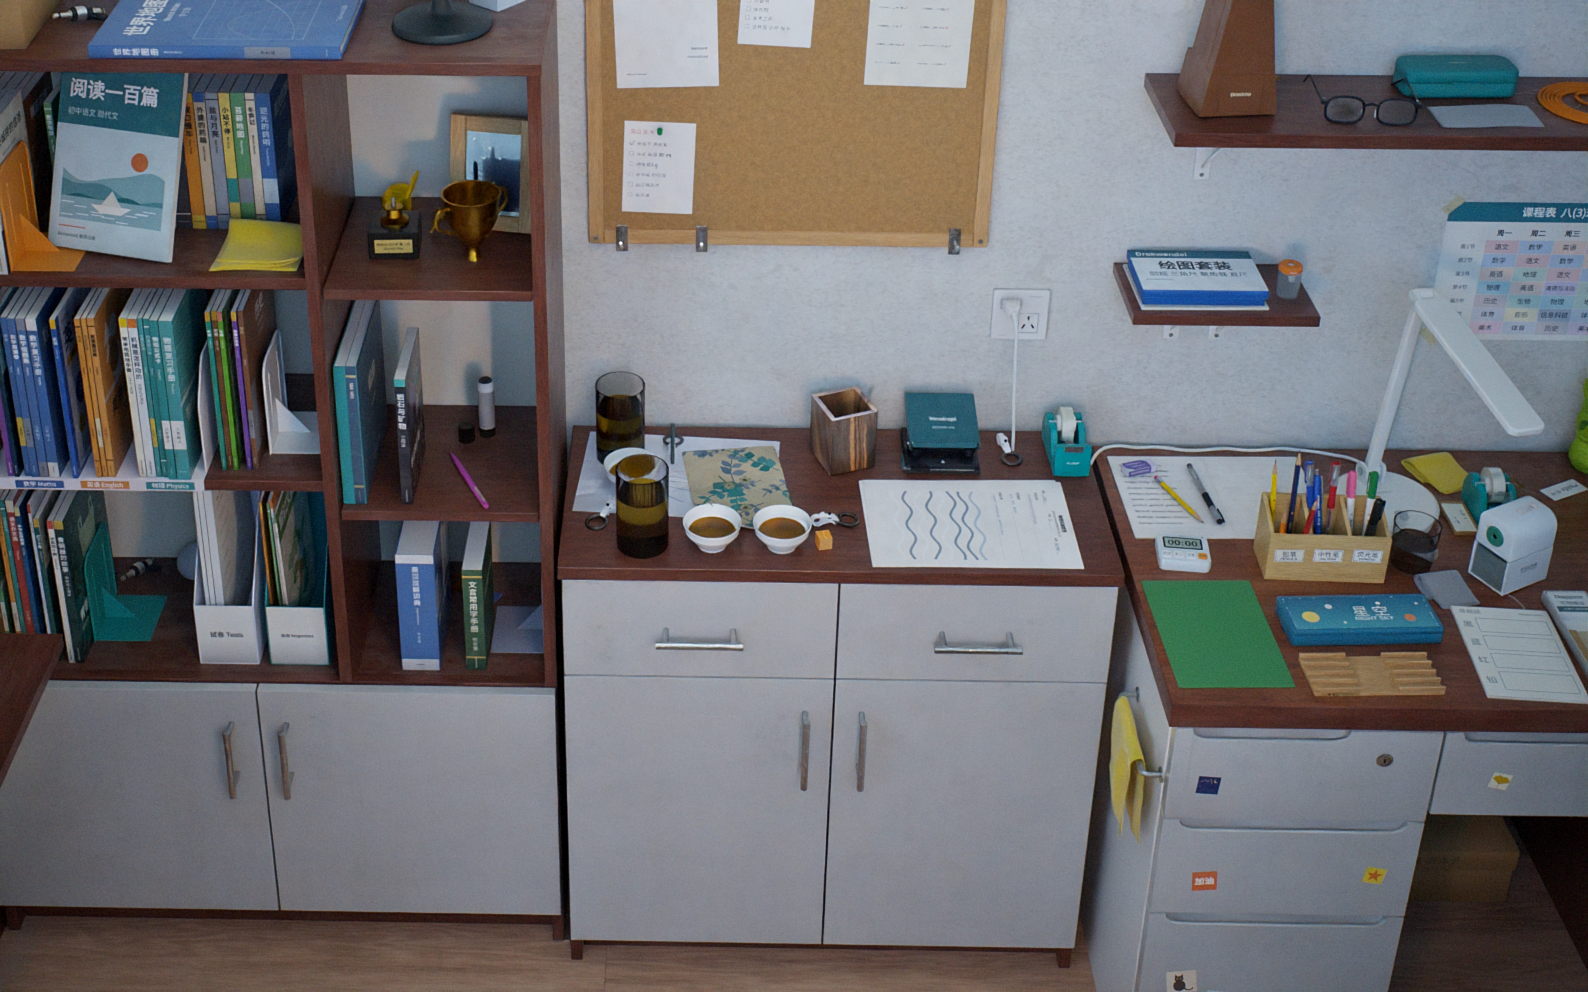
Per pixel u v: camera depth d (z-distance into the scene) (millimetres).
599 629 2840
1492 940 3185
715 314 3052
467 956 3152
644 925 3084
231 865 3102
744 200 2953
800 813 2980
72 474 2832
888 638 2837
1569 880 3191
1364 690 2596
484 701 2952
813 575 2787
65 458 2848
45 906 3215
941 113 2886
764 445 3066
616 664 2867
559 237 2917
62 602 2954
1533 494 3005
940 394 3051
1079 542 2845
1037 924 3067
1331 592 2790
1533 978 3116
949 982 3108
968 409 3027
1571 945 3176
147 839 3082
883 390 3104
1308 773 2632
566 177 2956
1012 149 2922
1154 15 2827
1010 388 3098
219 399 2796
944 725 2903
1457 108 2747
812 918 3071
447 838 3069
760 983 3105
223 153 2760
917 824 2985
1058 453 2973
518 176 2822
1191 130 2683
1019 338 3048
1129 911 2864
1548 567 2843
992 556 2814
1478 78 2765
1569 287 3000
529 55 2552
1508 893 3274
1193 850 2693
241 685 2964
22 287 2792
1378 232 2968
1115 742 2795
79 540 2971
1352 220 2960
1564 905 3208
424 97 2879
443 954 3156
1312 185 2937
